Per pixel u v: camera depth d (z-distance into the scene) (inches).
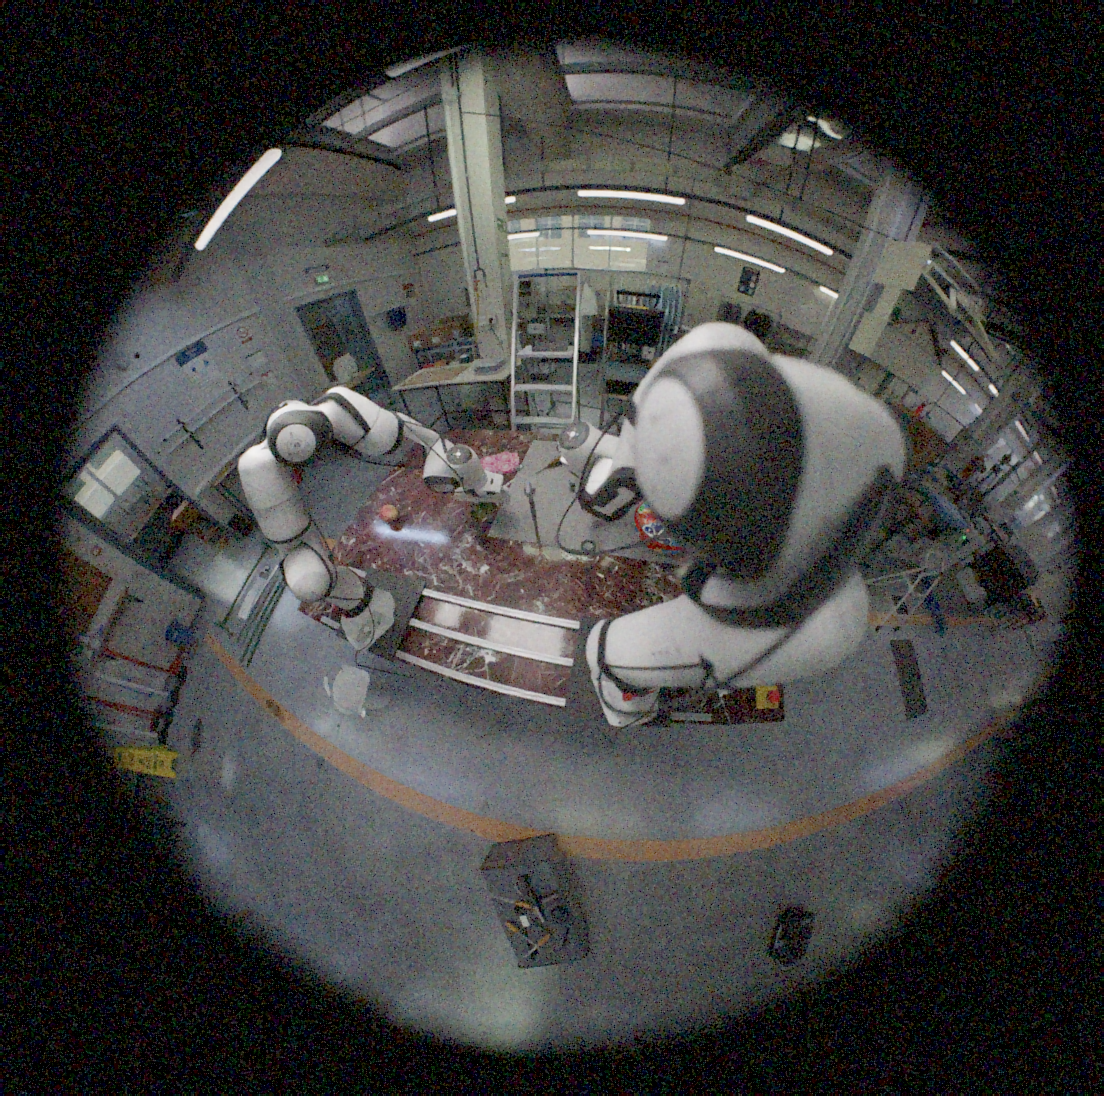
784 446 2.57
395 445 18.98
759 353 2.73
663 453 3.79
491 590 31.65
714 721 22.05
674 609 9.32
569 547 35.35
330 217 47.67
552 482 43.09
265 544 68.40
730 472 2.98
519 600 30.91
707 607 5.48
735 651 5.38
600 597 31.11
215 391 45.66
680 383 3.24
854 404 2.48
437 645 27.33
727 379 2.64
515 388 58.94
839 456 2.61
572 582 32.32
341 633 26.23
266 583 61.29
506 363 76.25
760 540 3.44
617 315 53.15
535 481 43.28
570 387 58.27
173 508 74.00
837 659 3.47
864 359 113.56
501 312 69.09
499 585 32.06
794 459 2.61
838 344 47.97
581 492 18.95
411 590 30.30
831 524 3.32
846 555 3.17
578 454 17.99
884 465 2.61
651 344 63.12
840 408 2.47
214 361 39.40
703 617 6.67
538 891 20.50
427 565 33.71
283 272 47.51
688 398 3.17
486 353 83.30
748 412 2.57
